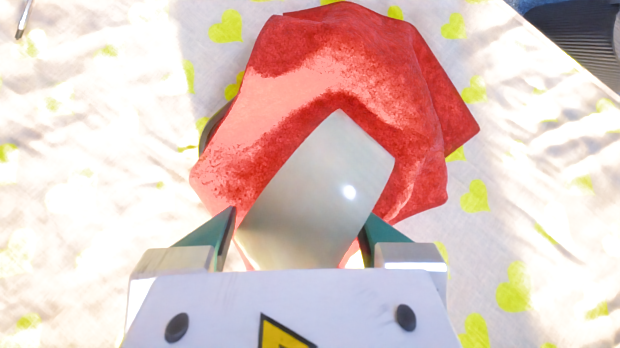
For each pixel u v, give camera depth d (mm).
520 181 337
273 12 339
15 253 290
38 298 287
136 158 307
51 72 312
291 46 264
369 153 167
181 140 313
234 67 328
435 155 304
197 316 92
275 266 140
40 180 299
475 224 327
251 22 336
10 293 286
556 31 941
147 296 98
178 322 89
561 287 326
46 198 297
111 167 305
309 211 141
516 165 339
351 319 93
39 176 299
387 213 237
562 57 361
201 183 245
